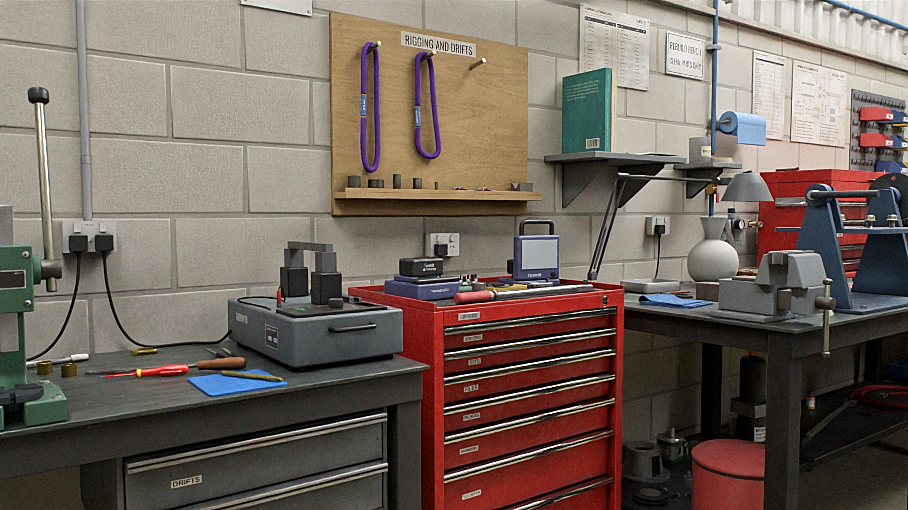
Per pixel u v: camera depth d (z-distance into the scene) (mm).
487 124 2394
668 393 3106
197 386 1364
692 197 3106
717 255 2759
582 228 2726
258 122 1937
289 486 1400
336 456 1484
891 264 2430
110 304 1696
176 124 1809
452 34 2314
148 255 1785
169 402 1260
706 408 3124
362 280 2160
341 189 2078
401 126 2190
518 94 2470
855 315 2041
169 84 1796
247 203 1933
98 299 1722
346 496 1503
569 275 2696
